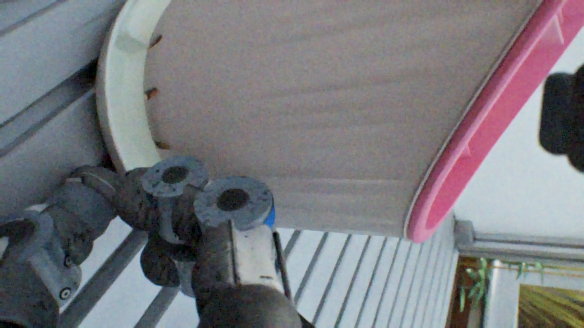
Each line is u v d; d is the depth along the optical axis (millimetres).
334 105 127
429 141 116
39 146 171
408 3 113
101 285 195
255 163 152
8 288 123
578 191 612
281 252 123
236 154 155
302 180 146
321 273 353
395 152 123
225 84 148
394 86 116
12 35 164
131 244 212
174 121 165
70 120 182
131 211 137
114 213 171
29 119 180
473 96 105
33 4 183
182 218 129
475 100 106
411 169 123
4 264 129
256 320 95
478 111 105
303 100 132
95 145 191
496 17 101
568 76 68
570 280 1769
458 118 109
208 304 104
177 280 157
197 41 157
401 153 122
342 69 123
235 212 122
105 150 195
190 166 142
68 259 147
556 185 620
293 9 134
